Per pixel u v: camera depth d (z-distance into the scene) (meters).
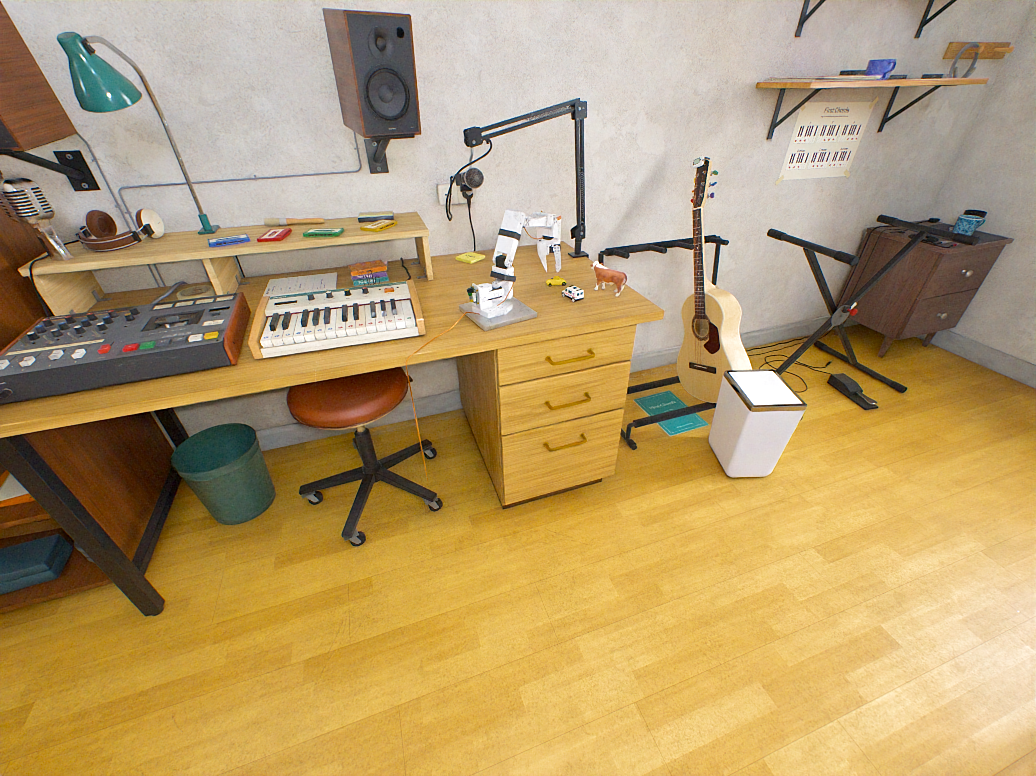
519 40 1.416
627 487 1.694
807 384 2.254
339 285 1.428
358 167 1.455
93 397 0.928
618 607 1.310
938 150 2.257
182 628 1.271
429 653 1.209
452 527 1.548
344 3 1.236
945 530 1.525
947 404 2.108
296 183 1.422
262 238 1.258
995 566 1.413
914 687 1.135
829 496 1.651
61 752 1.041
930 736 1.052
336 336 1.108
